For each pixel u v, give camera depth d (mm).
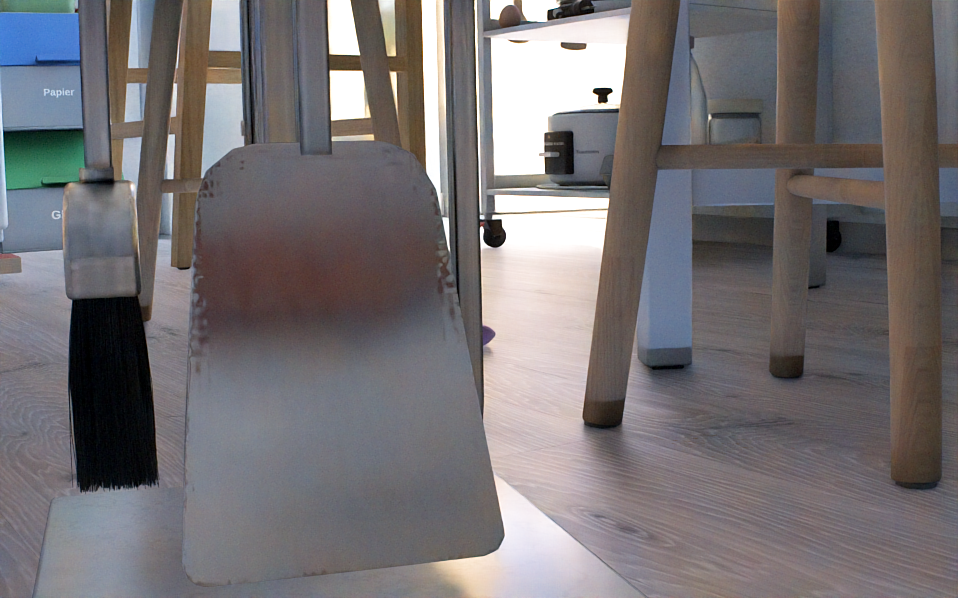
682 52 975
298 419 403
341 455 407
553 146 2237
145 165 1357
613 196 788
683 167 787
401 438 413
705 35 2305
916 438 638
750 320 1300
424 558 411
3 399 939
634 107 773
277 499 399
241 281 402
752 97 2310
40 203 2566
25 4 2622
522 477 689
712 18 2004
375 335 414
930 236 636
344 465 407
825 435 771
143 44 2801
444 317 421
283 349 404
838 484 657
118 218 442
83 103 458
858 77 2090
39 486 681
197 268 398
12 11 2611
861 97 2090
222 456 395
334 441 406
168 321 1386
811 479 668
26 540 581
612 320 794
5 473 711
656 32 764
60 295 1689
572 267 1934
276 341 404
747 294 1533
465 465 419
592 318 1340
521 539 516
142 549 508
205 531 391
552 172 2249
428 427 416
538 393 929
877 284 1621
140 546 512
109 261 434
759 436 773
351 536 405
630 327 798
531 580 466
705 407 865
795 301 946
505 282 1730
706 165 785
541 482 678
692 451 739
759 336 1188
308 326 407
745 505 623
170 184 1369
